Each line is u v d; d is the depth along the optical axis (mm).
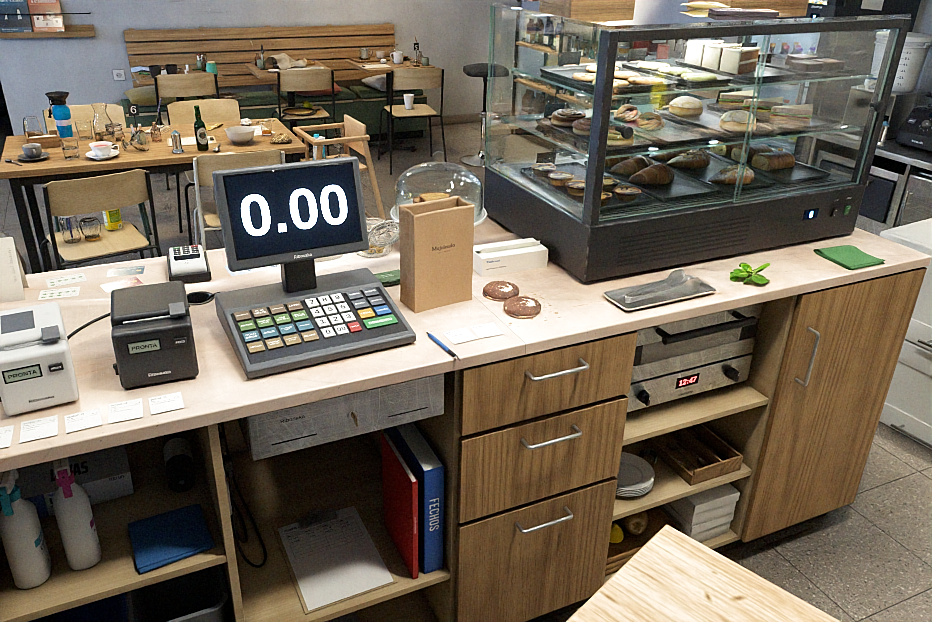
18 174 3521
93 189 3238
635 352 1952
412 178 6071
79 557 1523
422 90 7016
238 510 2063
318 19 6826
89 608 1857
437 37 7357
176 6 6314
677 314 1829
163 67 6030
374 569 1897
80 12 6052
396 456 1828
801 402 2202
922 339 2943
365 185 5879
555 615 2233
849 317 2132
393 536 1975
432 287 1785
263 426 1474
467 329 1716
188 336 1459
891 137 3762
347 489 2167
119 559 1568
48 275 1922
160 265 1993
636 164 2212
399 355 1605
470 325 1733
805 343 2095
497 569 1934
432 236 1728
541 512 1917
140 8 6213
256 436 1477
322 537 1992
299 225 1647
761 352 2159
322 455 2303
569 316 1785
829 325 2108
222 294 1696
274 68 6130
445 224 1733
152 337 1433
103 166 3657
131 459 1856
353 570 1893
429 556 1873
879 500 2732
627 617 1166
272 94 6648
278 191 1617
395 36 7180
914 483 2822
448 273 1793
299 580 1861
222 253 2073
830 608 2290
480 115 6390
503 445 1765
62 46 6094
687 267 2063
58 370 1373
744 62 2070
